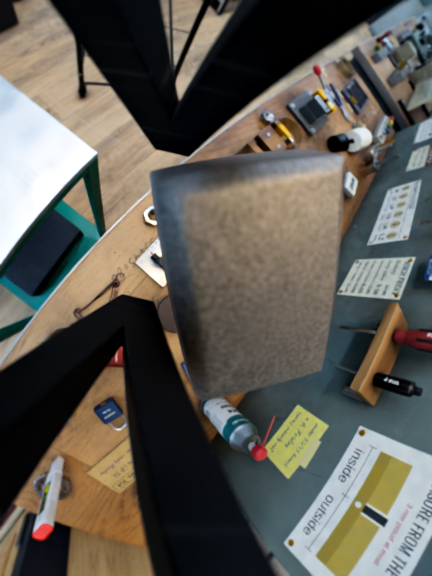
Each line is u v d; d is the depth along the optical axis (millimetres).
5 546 272
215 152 458
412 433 218
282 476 293
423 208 454
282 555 201
